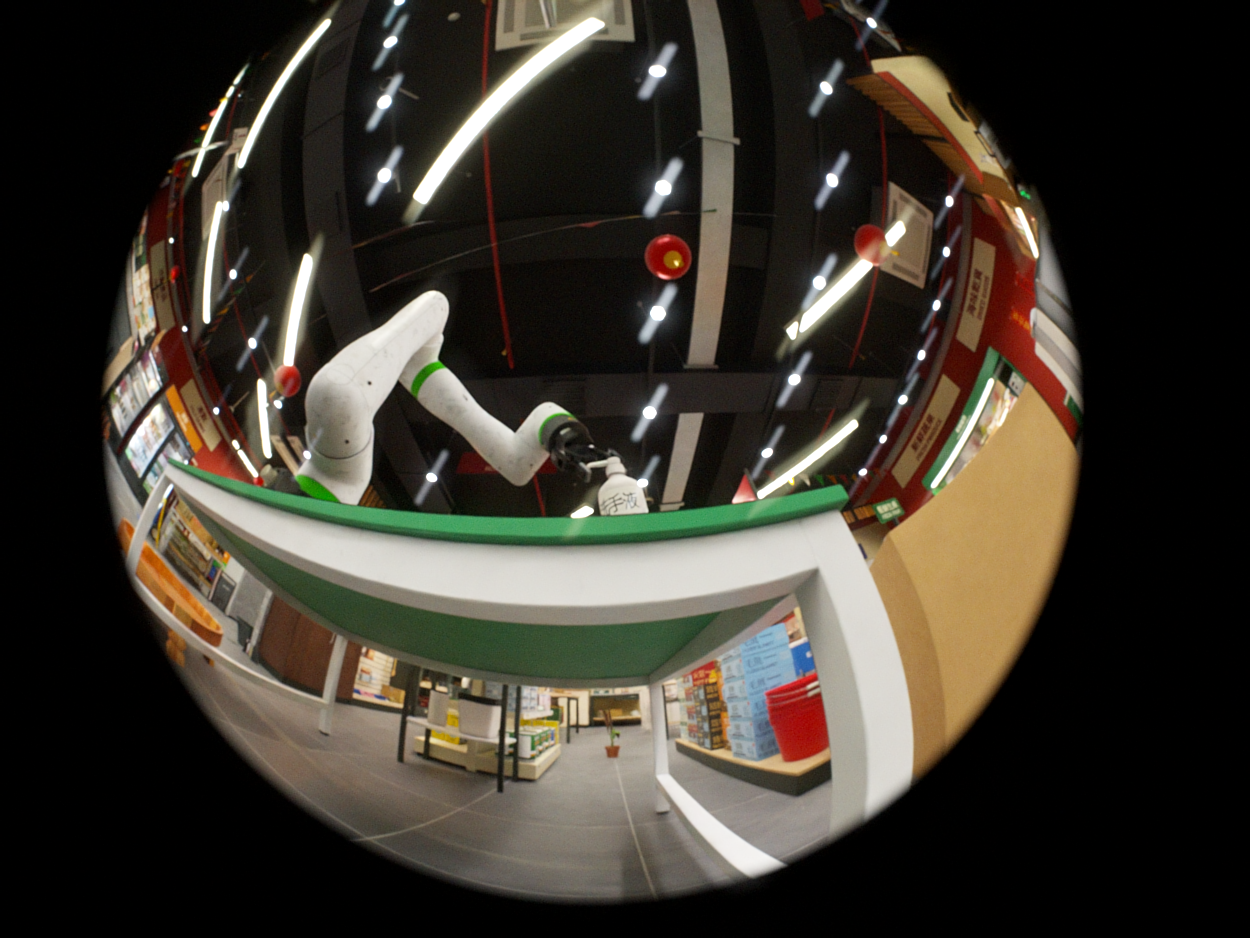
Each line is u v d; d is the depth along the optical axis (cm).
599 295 252.9
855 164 147.5
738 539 19.8
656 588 17.6
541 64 97.7
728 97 110.7
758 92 120.4
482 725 91.9
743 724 78.2
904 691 5.6
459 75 120.1
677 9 73.1
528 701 135.0
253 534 17.8
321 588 41.7
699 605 17.9
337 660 81.0
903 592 32.9
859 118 108.5
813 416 335.5
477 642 48.0
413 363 72.9
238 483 22.3
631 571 18.8
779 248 188.9
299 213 158.6
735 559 18.5
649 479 393.3
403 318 55.3
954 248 150.5
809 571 16.6
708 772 74.6
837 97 101.6
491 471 246.9
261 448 370.4
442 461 371.8
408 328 54.7
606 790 68.7
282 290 183.3
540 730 123.1
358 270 169.7
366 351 41.3
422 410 249.4
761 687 86.5
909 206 127.5
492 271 236.5
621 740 227.0
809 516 20.2
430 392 73.2
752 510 20.6
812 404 245.1
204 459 230.6
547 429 66.9
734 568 18.0
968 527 23.9
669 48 109.6
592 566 19.3
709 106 117.9
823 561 16.8
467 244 195.3
